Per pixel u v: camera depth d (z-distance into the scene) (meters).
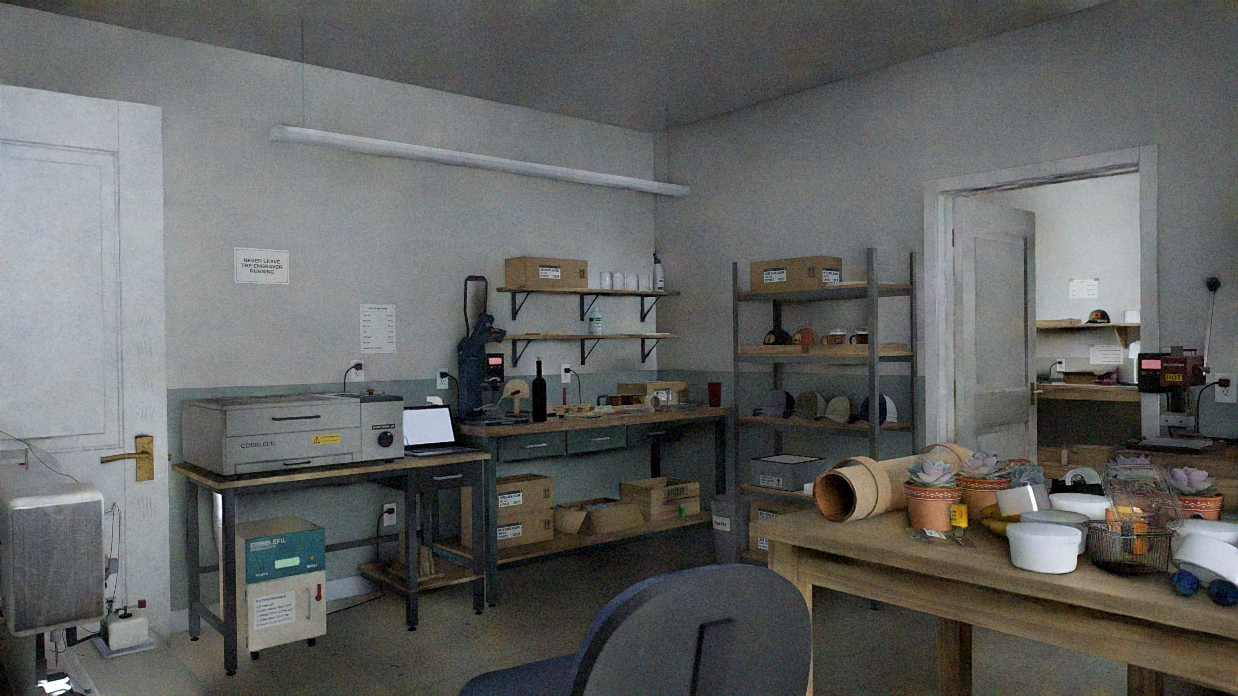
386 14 3.710
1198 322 3.442
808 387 4.912
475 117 4.972
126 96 3.823
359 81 4.521
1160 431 3.551
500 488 4.532
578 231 5.455
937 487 1.858
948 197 4.328
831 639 3.749
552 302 5.324
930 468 1.822
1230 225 3.355
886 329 4.521
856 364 4.665
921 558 1.611
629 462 5.729
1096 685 3.217
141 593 2.521
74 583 1.020
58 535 1.009
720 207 5.409
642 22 3.841
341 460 3.687
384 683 3.324
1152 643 1.357
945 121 4.251
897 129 4.453
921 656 3.534
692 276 5.608
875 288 4.130
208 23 3.786
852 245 4.672
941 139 4.268
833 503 1.964
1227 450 2.830
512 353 5.128
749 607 1.337
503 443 4.297
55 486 1.071
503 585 4.655
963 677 2.357
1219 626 1.249
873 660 3.497
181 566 3.965
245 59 4.150
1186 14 3.457
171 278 3.940
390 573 4.199
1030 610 1.503
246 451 3.438
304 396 4.018
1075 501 1.770
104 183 2.476
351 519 4.490
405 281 4.688
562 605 4.286
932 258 4.300
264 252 4.202
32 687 1.060
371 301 4.562
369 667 3.492
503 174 5.095
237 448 3.415
